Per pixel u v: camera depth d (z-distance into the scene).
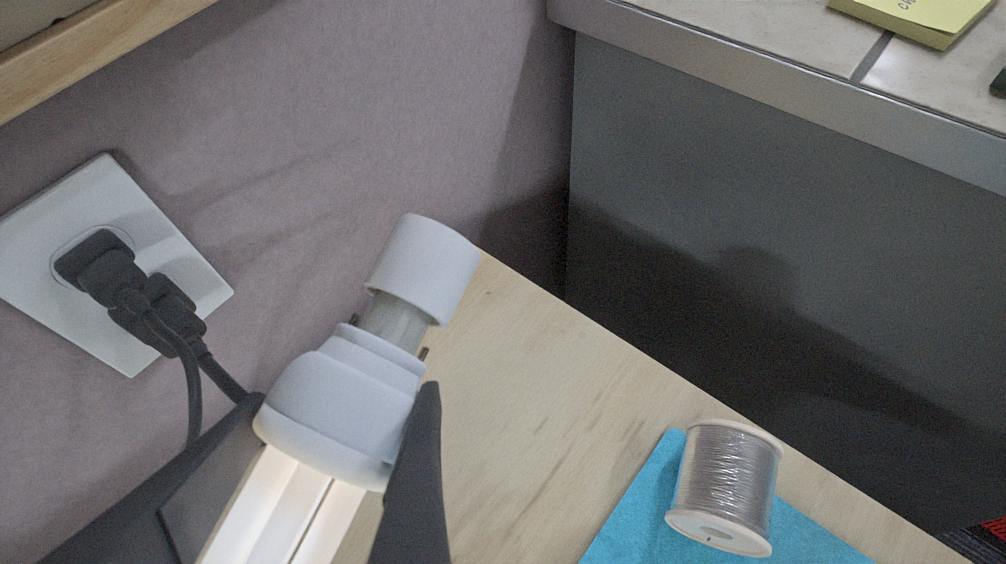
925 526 0.583
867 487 0.604
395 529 0.102
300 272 0.369
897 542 0.323
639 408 0.380
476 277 0.451
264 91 0.281
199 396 0.214
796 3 0.373
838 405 0.539
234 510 0.140
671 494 0.344
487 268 0.455
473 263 0.169
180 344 0.215
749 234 0.461
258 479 0.142
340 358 0.149
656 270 0.583
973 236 0.340
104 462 0.322
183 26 0.236
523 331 0.420
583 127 0.504
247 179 0.300
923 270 0.378
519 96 0.470
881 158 0.344
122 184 0.244
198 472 0.129
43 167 0.222
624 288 0.651
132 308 0.226
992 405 0.418
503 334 0.420
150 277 0.272
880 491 0.593
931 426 0.476
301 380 0.143
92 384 0.289
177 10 0.203
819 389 0.541
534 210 0.611
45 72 0.182
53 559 0.102
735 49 0.354
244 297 0.342
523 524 0.345
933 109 0.310
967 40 0.339
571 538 0.338
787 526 0.329
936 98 0.313
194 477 0.127
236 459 0.145
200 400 0.214
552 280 0.779
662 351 0.695
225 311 0.335
